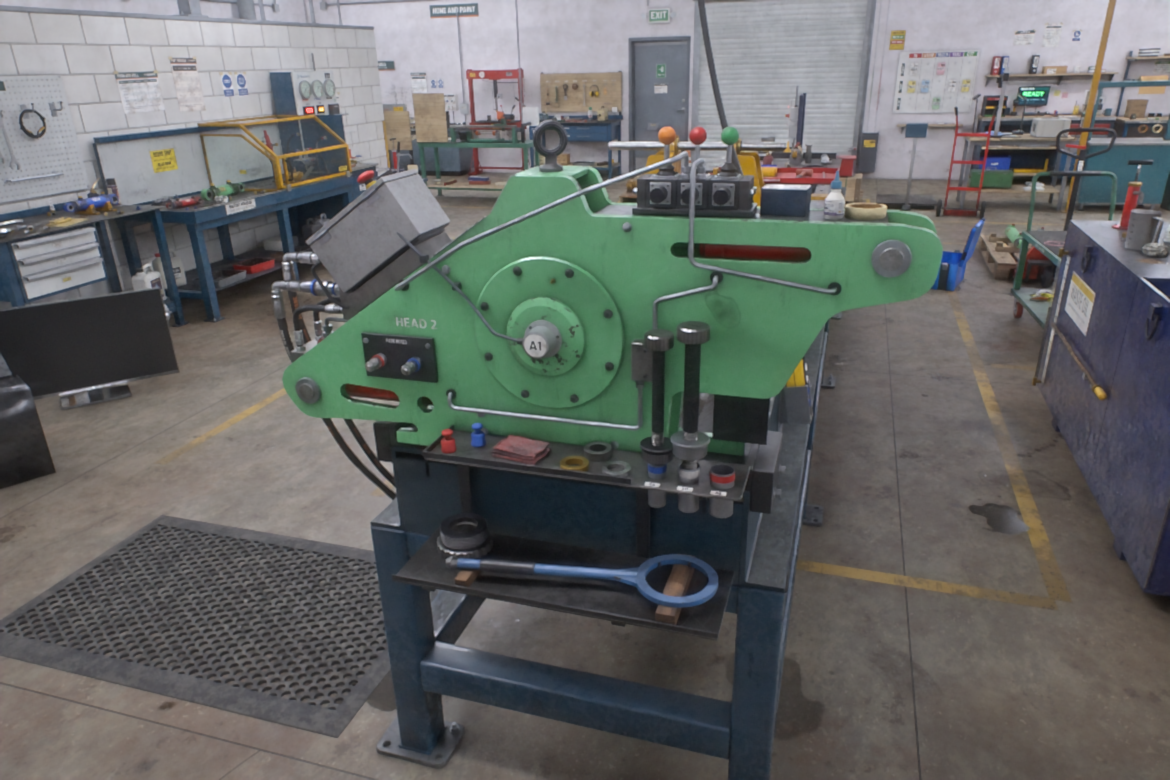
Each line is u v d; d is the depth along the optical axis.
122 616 2.946
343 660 2.696
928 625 2.808
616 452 1.731
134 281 6.012
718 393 1.625
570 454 1.728
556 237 1.607
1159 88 10.742
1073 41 11.236
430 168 14.197
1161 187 9.378
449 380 1.811
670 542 1.815
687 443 1.558
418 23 13.930
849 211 1.484
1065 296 4.146
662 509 1.790
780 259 1.537
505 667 2.169
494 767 2.288
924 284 1.429
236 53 7.429
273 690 2.578
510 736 2.391
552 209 1.588
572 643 2.762
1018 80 11.593
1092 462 3.469
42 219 5.562
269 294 7.091
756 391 1.599
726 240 1.506
